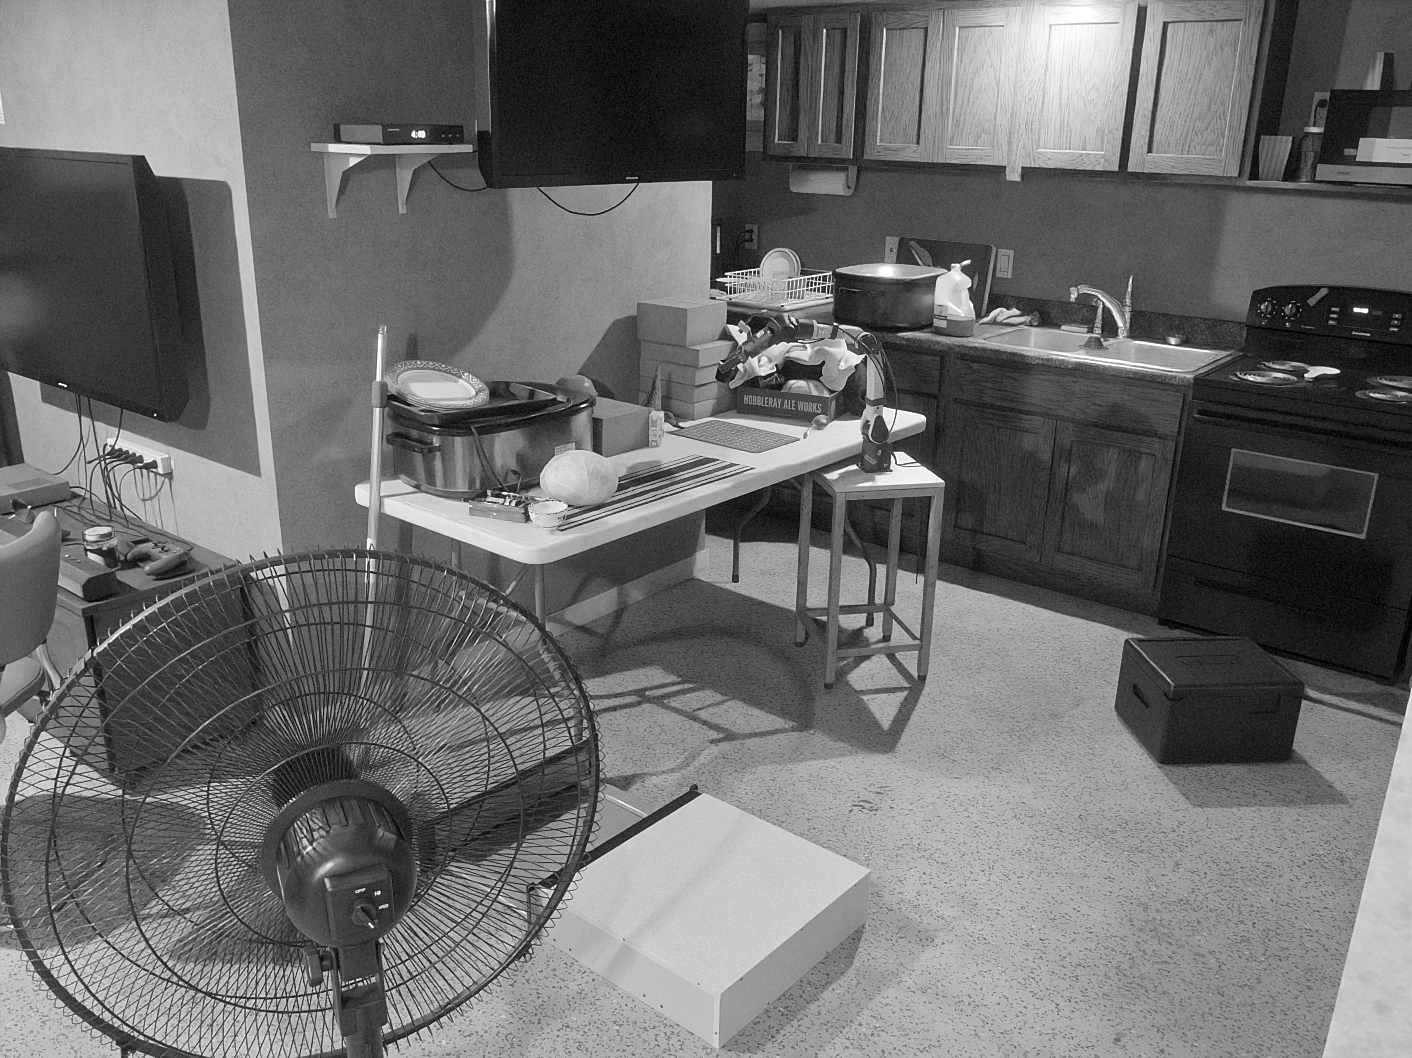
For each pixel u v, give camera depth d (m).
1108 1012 2.435
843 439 3.808
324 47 2.984
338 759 1.782
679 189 4.138
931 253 5.129
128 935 2.605
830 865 2.673
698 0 3.476
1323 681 3.900
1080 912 2.743
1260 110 3.969
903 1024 2.395
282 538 3.206
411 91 3.210
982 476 4.582
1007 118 4.476
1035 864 2.918
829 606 3.699
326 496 3.286
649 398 3.803
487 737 1.862
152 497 3.618
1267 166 3.997
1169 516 4.177
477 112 3.110
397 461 3.204
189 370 3.291
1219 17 3.943
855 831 3.040
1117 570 4.325
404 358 3.389
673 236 4.168
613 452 3.574
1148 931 2.682
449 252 3.429
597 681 3.812
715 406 4.070
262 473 3.183
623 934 2.436
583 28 3.211
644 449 3.654
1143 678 3.447
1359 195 4.100
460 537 2.978
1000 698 3.749
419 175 3.291
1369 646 3.805
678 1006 2.370
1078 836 3.034
